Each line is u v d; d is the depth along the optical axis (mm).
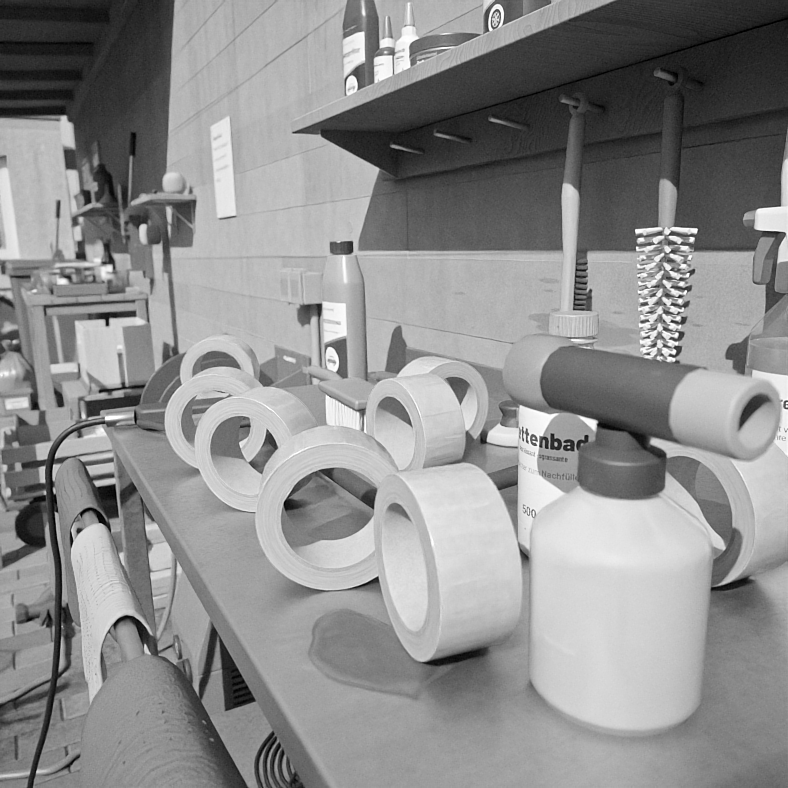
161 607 2241
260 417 653
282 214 1933
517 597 397
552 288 1009
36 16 3545
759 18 654
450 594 381
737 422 299
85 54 4302
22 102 5830
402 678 415
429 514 392
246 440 816
